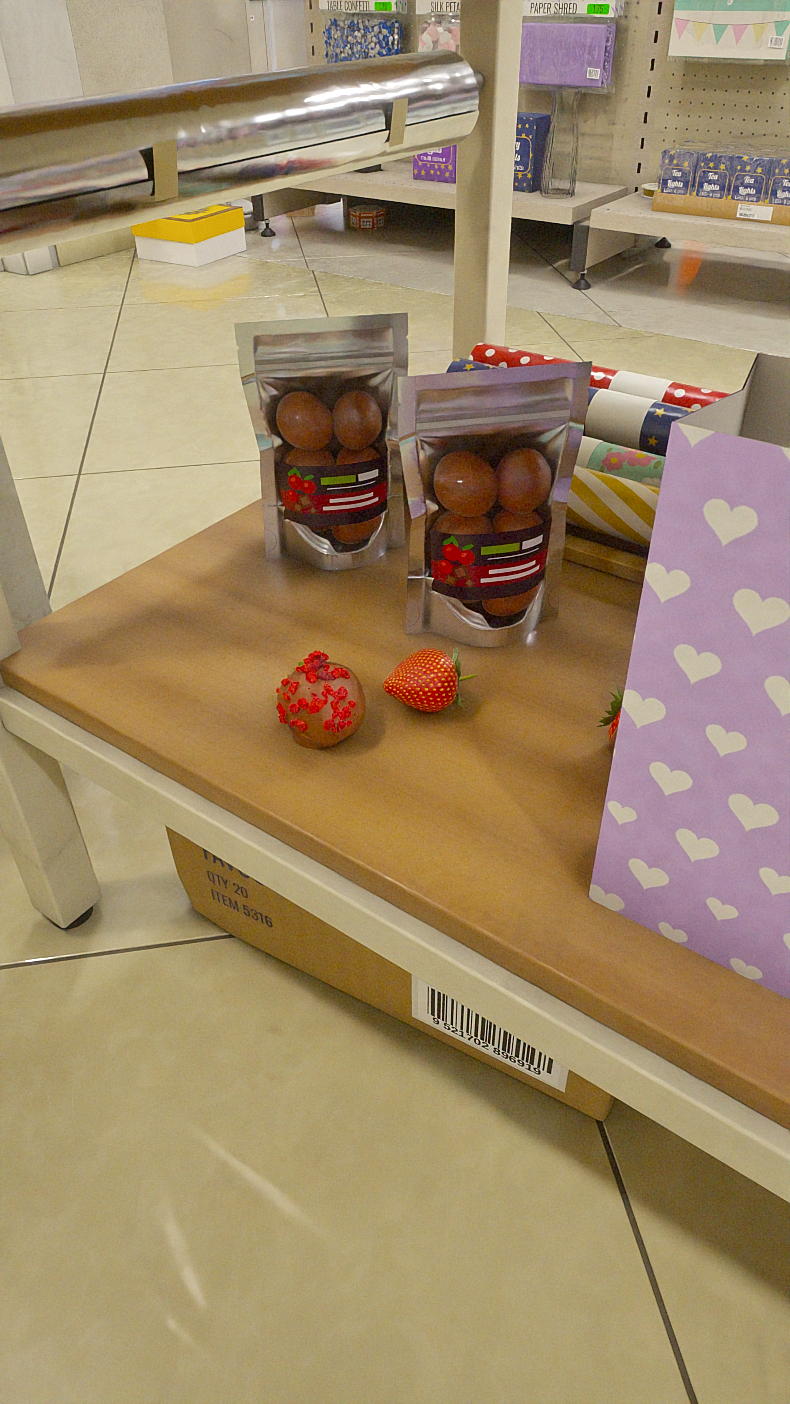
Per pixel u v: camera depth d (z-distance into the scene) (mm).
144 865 798
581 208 2080
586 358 1785
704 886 387
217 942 734
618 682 564
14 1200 583
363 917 458
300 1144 608
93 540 1249
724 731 342
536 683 564
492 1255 555
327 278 2259
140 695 560
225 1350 519
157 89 551
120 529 1272
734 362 1756
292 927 680
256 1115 624
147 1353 518
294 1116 623
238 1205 579
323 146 636
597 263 2333
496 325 931
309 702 501
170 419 1576
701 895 391
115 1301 539
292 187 2448
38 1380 509
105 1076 647
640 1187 584
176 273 2314
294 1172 594
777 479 282
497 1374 508
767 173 1858
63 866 703
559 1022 405
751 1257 552
